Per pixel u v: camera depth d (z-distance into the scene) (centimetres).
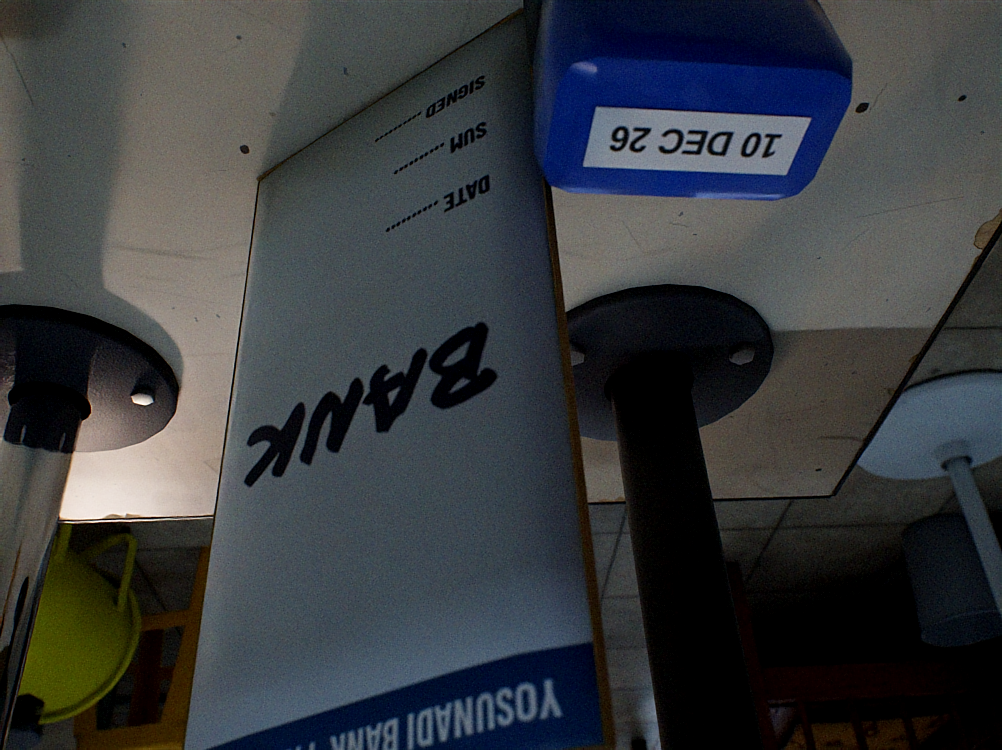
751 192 19.4
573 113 17.5
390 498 17.4
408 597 16.1
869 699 249.7
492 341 17.9
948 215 29.8
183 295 30.6
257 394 21.5
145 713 252.1
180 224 28.2
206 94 24.6
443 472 17.0
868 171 28.1
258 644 17.7
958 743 263.9
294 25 23.2
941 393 197.0
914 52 24.9
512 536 15.5
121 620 216.6
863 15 23.9
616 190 19.2
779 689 245.7
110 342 31.4
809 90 17.5
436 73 23.9
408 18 23.2
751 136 18.1
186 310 31.2
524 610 14.8
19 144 25.5
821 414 38.4
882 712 253.0
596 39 16.9
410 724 14.9
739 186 19.2
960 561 238.6
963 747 239.8
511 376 17.3
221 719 17.4
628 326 32.2
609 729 13.6
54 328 30.7
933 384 196.8
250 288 24.3
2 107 24.6
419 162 22.0
